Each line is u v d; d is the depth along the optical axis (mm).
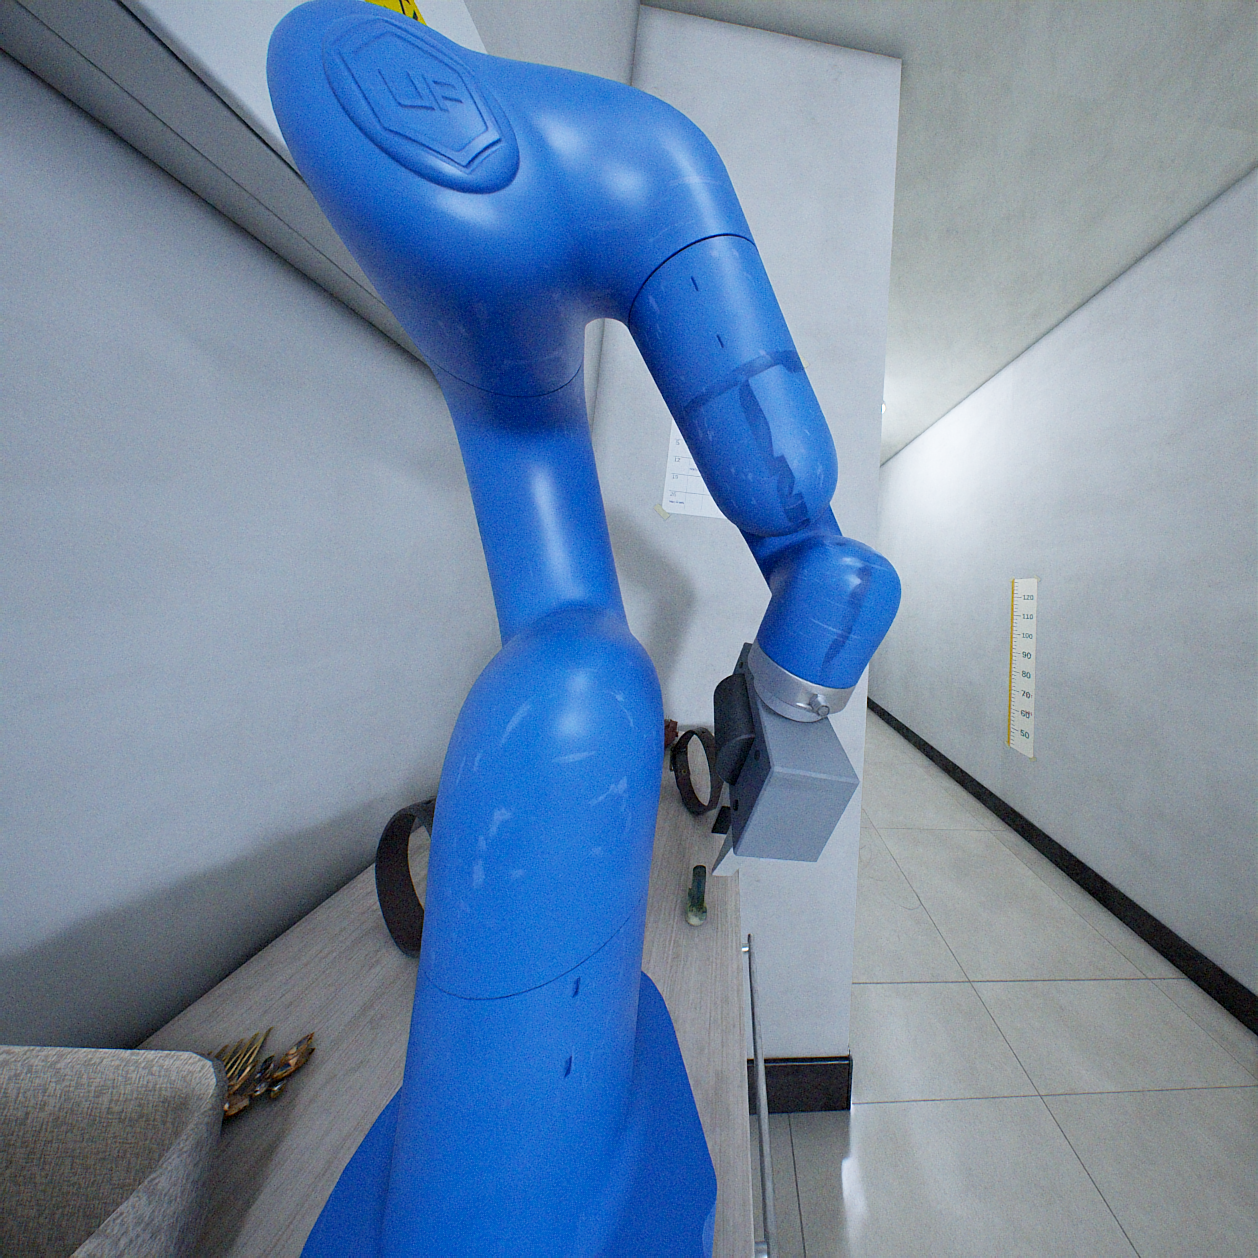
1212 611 1002
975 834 1537
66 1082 121
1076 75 846
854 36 813
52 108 150
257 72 154
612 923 113
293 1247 136
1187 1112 713
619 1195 115
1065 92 874
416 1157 93
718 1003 227
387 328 286
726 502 170
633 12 757
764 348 144
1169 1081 759
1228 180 1022
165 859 198
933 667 2297
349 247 103
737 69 802
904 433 2705
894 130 828
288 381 235
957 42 810
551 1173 99
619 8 687
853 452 771
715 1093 186
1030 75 851
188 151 169
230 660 218
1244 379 977
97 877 176
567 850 101
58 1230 117
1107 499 1310
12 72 141
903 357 1866
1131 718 1177
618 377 735
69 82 147
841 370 780
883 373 788
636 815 119
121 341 171
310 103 81
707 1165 123
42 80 147
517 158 99
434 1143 92
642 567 716
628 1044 126
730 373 143
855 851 719
